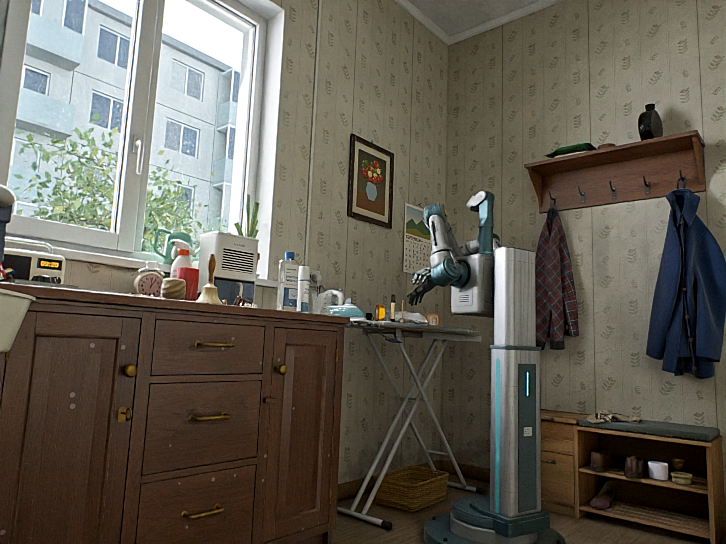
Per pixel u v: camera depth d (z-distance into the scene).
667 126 2.719
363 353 2.835
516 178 3.231
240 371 1.698
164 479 1.485
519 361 2.032
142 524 1.431
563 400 2.882
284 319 1.842
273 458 1.778
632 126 2.831
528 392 2.041
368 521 2.281
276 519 1.782
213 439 1.610
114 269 1.860
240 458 1.679
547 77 3.183
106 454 1.375
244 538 1.673
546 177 3.088
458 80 3.603
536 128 3.187
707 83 2.626
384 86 3.114
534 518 1.976
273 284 2.346
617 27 2.950
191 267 1.865
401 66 3.258
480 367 3.225
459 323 3.358
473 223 3.385
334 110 2.773
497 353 2.052
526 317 2.100
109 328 1.395
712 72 2.618
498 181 3.308
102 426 1.374
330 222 2.701
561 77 3.126
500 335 2.067
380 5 3.131
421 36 3.448
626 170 2.805
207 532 1.577
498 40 3.438
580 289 2.898
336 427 2.011
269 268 2.384
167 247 2.025
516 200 3.212
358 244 2.856
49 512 1.265
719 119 2.573
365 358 2.845
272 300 2.387
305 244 2.551
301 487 1.865
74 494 1.309
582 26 3.082
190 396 1.561
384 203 3.032
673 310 2.467
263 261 2.404
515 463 1.970
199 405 1.581
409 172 3.256
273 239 2.412
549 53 3.195
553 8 3.216
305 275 2.158
